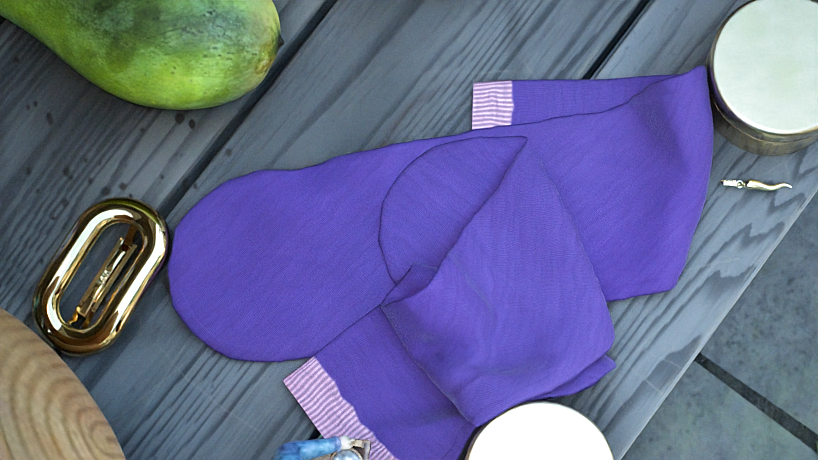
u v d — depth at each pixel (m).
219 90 0.693
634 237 0.721
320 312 0.720
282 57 0.742
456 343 0.698
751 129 0.703
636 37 0.742
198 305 0.718
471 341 0.697
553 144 0.729
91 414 0.511
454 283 0.693
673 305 0.725
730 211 0.731
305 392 0.715
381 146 0.734
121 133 0.734
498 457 0.680
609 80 0.737
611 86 0.736
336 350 0.717
